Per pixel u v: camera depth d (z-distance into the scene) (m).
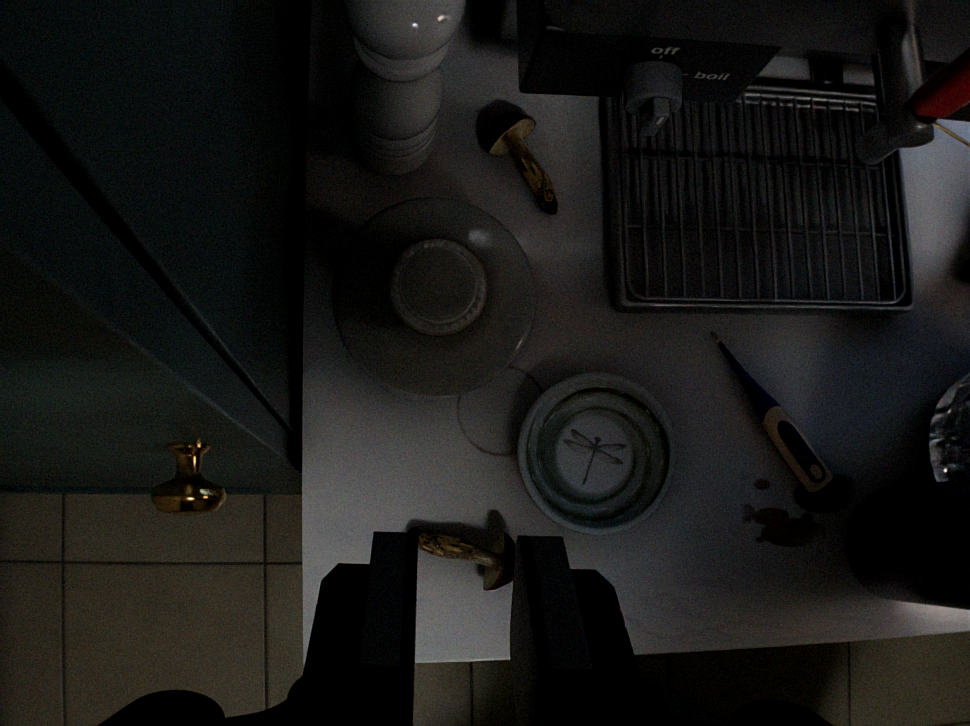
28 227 0.132
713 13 0.454
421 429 0.616
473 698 1.482
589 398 0.619
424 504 0.610
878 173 0.672
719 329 0.647
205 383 0.291
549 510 0.595
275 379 0.505
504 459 0.619
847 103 0.661
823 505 0.631
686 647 0.617
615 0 0.443
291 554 1.480
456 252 0.520
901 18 0.453
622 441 0.621
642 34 0.476
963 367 0.665
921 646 1.575
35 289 0.149
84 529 1.448
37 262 0.137
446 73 0.649
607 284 0.642
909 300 0.644
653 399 0.611
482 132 0.646
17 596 1.422
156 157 0.210
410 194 0.635
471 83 0.650
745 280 0.649
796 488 0.639
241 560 1.470
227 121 0.318
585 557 0.617
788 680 1.542
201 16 0.260
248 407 0.401
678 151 0.640
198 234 0.267
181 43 0.233
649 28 0.470
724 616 0.622
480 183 0.641
